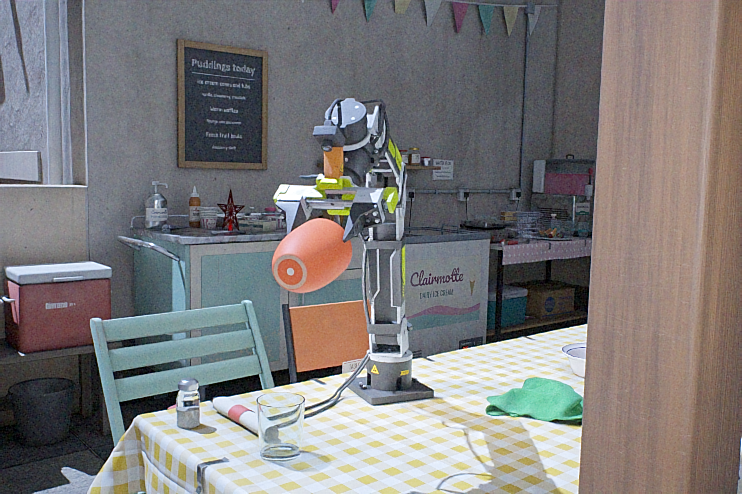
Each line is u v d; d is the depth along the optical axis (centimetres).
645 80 35.1
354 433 125.6
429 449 119.2
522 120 541.5
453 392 150.3
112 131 348.2
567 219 521.2
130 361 169.4
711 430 35.7
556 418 132.3
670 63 34.1
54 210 334.8
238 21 385.2
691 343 34.1
